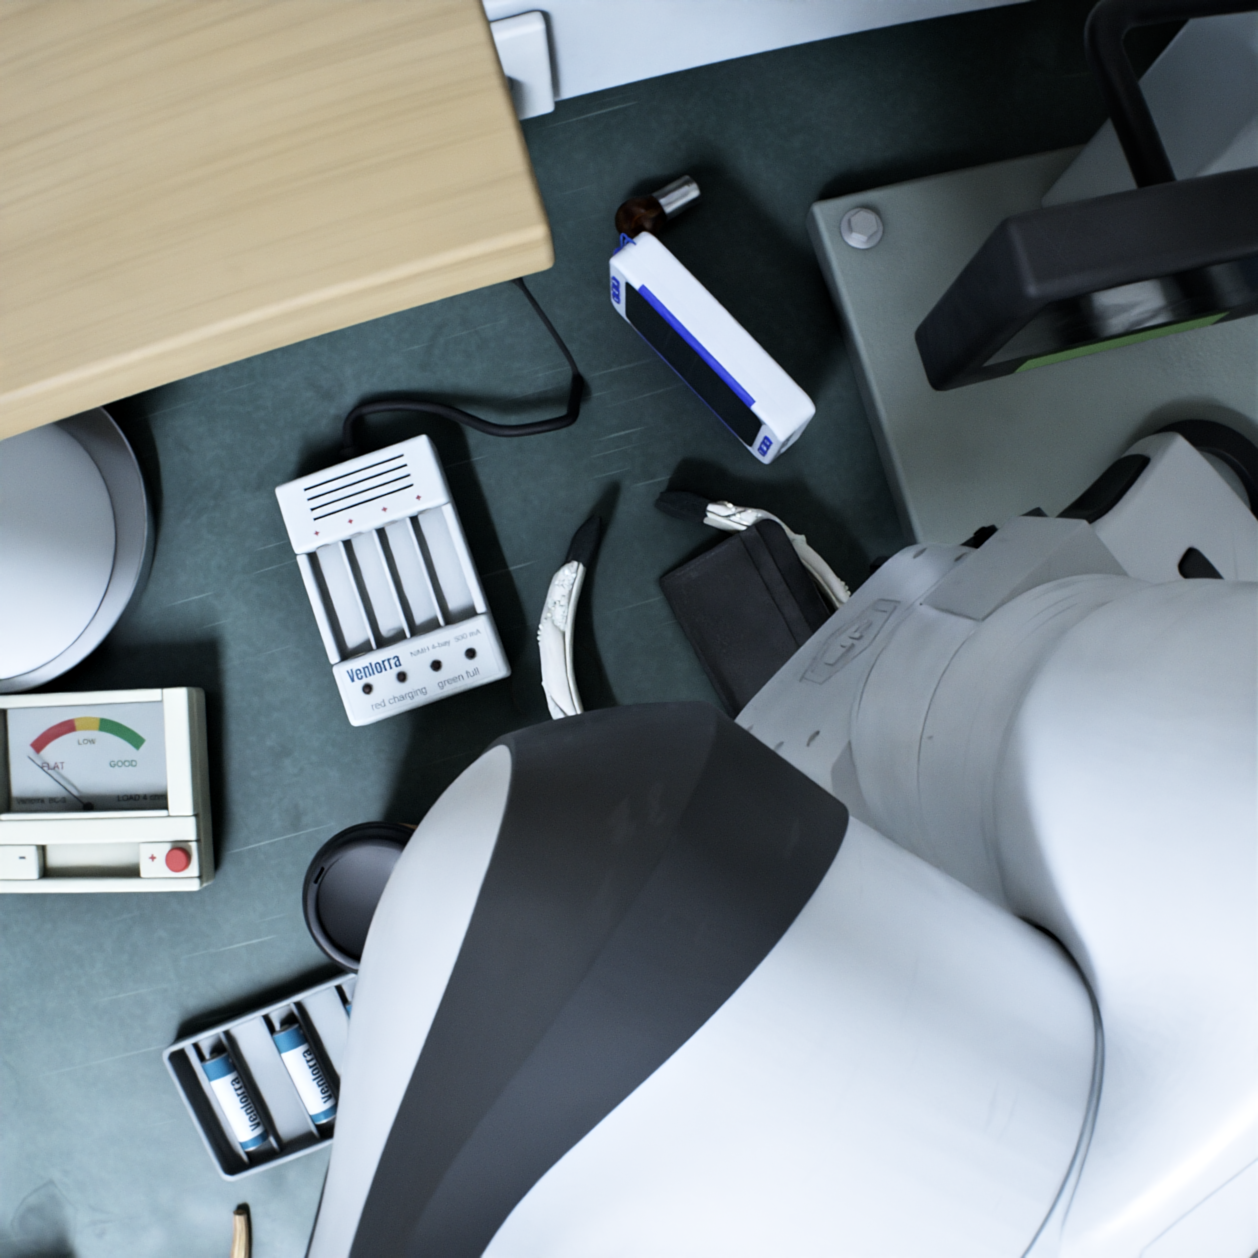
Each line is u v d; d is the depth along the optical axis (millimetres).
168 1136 640
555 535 650
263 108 211
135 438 651
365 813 646
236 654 648
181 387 652
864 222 620
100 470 635
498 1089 185
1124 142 353
